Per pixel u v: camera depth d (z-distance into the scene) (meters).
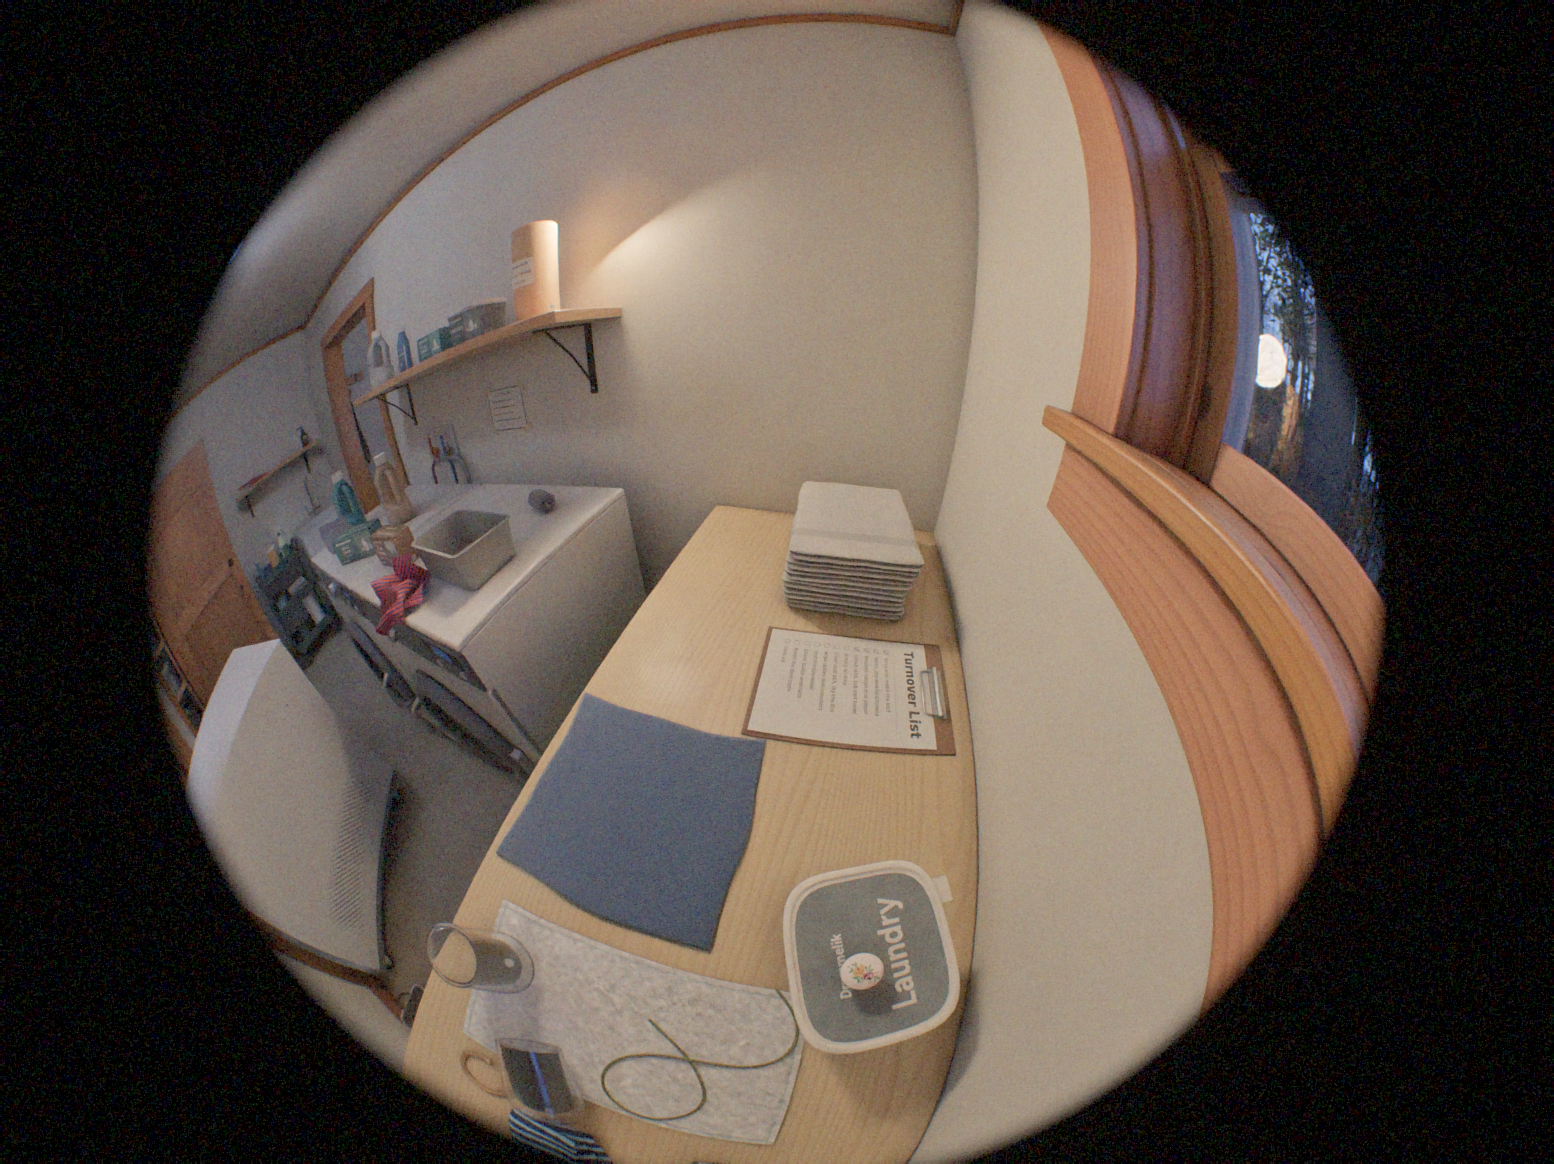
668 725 0.529
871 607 0.707
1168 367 0.164
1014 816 0.317
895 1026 0.142
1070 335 0.293
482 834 0.986
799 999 0.175
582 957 0.246
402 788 1.021
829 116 0.407
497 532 0.696
